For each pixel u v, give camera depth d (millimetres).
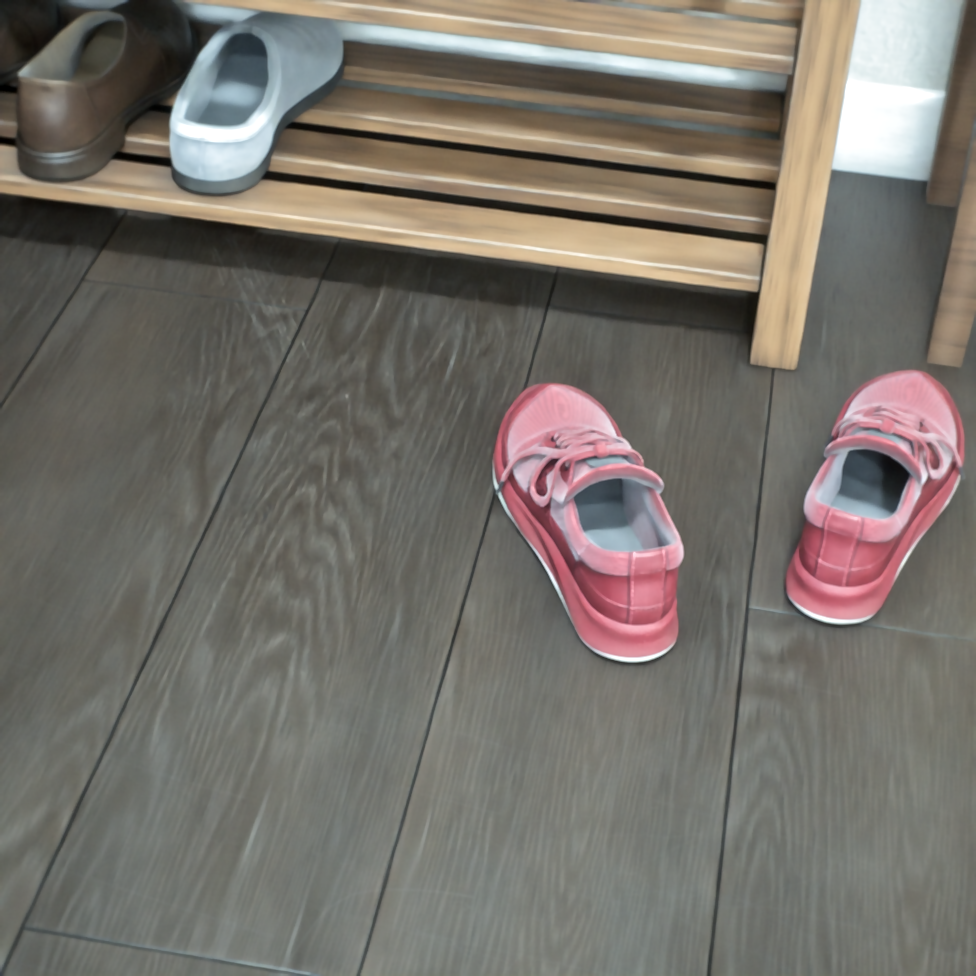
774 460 1389
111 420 1382
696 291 1560
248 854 1078
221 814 1099
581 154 1594
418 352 1471
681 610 1257
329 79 1623
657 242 1472
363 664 1201
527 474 1292
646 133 1608
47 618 1218
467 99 1747
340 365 1452
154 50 1577
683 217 1517
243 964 1020
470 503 1331
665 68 1700
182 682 1180
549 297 1542
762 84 1694
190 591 1245
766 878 1085
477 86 1666
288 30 1582
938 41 1655
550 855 1089
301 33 1592
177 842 1081
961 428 1386
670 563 1179
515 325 1507
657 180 1547
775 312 1448
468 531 1308
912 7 1640
